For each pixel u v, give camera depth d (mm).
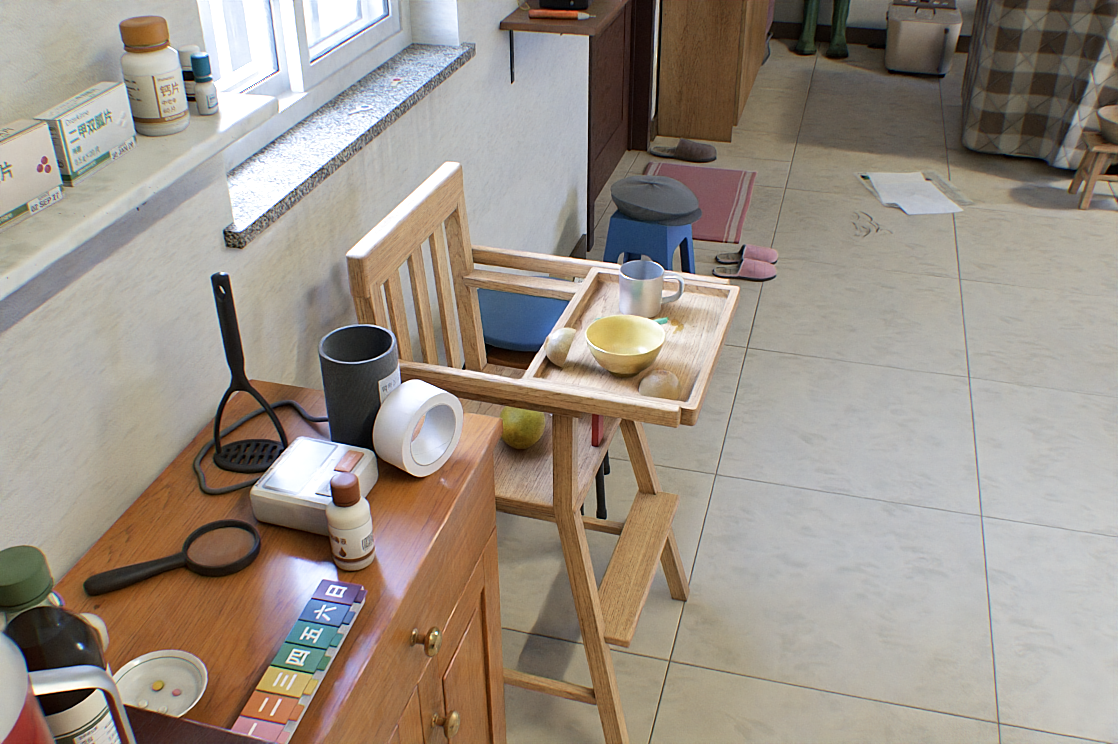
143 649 1067
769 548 2314
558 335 1541
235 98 1214
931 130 4559
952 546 2315
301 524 1206
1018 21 3879
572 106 3103
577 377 1549
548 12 2370
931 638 2087
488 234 2506
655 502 1993
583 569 1651
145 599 1127
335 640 1044
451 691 1408
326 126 1743
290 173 1570
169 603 1122
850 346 3033
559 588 2213
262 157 1627
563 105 3003
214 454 1336
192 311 1361
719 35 4207
